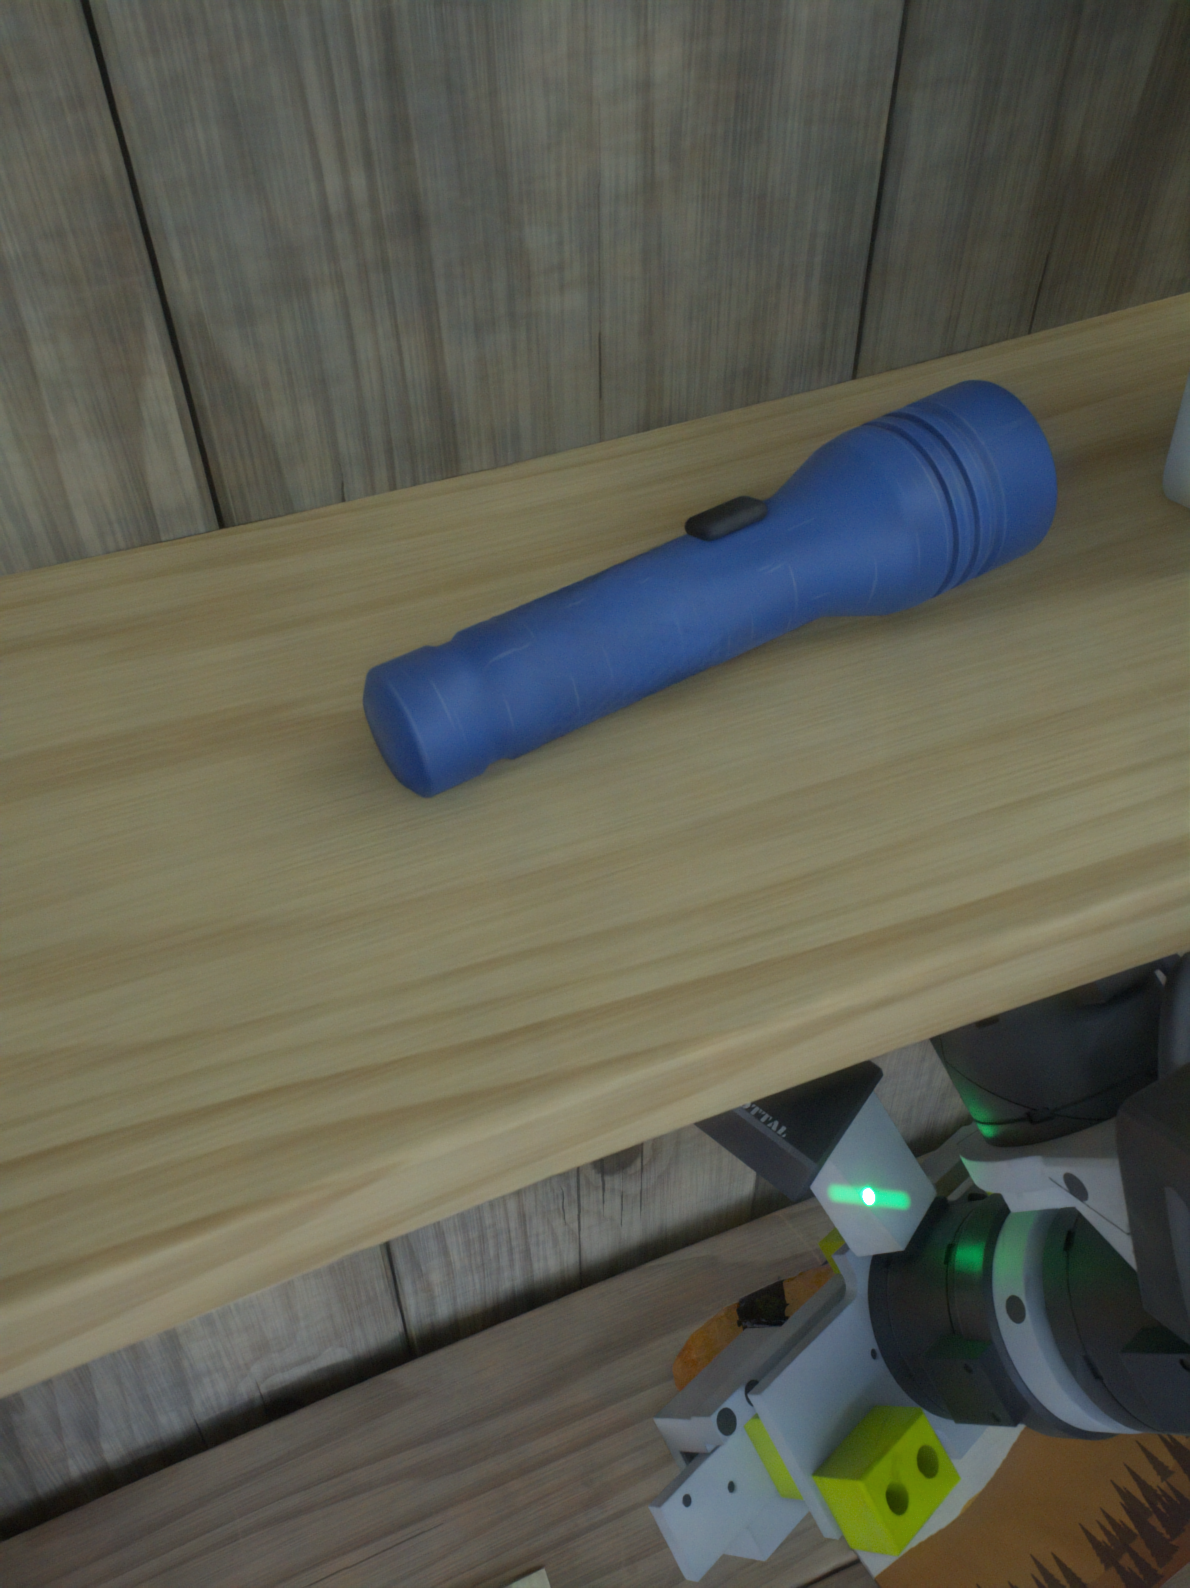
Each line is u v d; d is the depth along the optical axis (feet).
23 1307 0.763
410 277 1.175
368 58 1.061
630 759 1.035
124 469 1.191
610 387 1.314
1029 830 0.978
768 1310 1.667
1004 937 0.914
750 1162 1.384
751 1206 2.530
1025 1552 2.086
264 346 1.167
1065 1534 2.102
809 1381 1.351
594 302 1.252
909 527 1.048
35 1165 0.816
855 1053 0.927
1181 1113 0.939
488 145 1.132
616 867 0.961
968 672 1.095
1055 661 1.102
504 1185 0.868
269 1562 2.102
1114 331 1.453
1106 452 1.302
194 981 0.902
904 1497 1.291
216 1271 0.807
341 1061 0.856
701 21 1.136
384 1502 2.149
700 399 1.361
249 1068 0.855
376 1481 2.168
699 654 1.029
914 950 0.907
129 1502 2.164
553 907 0.937
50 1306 0.768
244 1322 2.126
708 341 1.322
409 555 1.219
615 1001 0.882
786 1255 2.393
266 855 0.976
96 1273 0.772
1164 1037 1.012
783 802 1.001
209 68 1.028
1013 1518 2.115
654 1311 2.331
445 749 0.955
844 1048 0.918
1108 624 1.132
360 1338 2.290
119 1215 0.792
